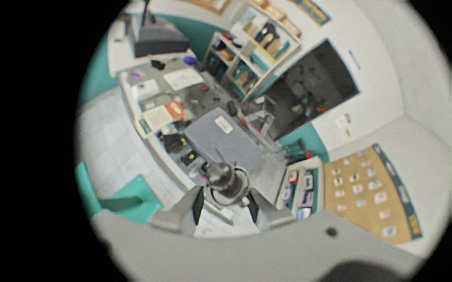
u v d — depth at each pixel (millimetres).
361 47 694
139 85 161
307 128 1872
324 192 1332
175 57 317
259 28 861
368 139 1310
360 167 1118
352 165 1261
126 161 375
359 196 851
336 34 748
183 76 372
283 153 2462
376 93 956
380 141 1066
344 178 1223
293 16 773
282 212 53
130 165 404
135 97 153
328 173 1539
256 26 935
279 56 1124
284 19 757
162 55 271
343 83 3562
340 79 3605
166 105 275
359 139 1494
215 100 475
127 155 397
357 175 1038
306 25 819
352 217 732
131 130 476
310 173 1773
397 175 566
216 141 385
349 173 1211
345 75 2761
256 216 63
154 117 227
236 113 547
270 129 2484
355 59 851
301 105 4176
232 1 549
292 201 1639
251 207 71
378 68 731
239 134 492
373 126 1255
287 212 53
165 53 280
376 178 806
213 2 427
